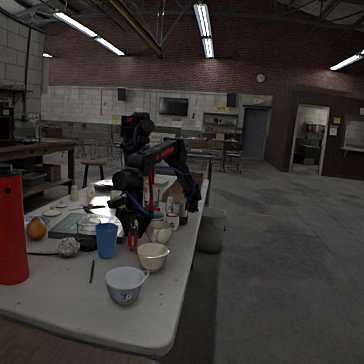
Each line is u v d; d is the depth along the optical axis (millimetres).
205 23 7216
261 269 2343
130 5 10984
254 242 2902
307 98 7748
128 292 613
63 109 12380
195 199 1352
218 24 10619
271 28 10303
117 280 686
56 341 500
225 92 11083
